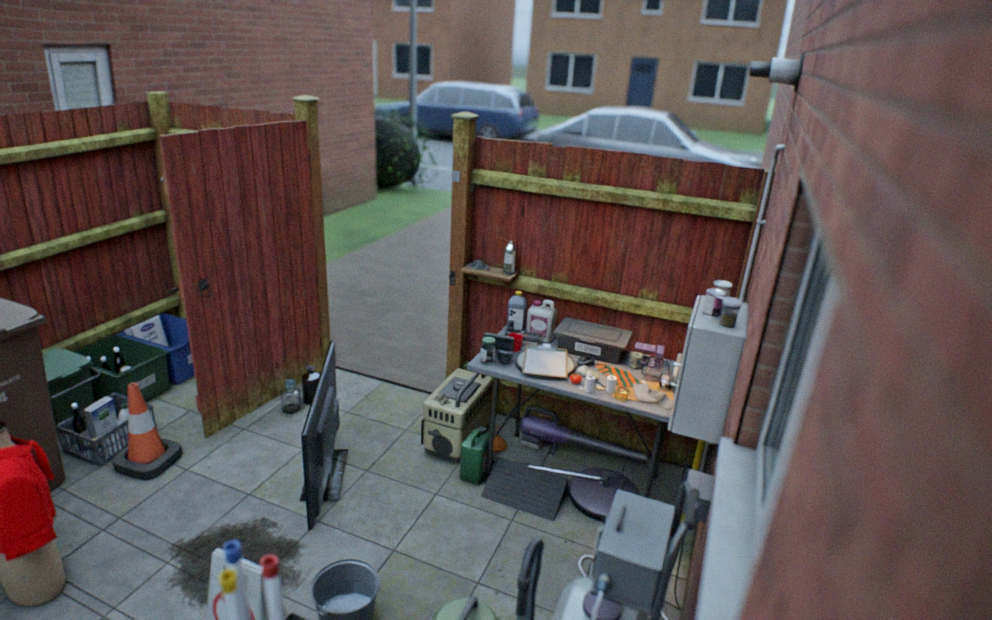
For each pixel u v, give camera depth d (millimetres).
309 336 4237
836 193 985
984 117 400
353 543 3021
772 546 880
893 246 565
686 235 3263
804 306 1714
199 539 2981
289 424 3910
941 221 445
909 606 356
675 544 1823
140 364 3927
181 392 4184
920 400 413
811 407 811
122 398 3785
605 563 1951
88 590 2647
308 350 4262
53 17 4700
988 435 306
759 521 1571
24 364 2909
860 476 516
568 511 3312
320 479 3094
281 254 3833
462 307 3855
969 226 390
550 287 3616
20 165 3571
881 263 598
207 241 3337
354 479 3457
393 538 3065
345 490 3370
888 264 571
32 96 4677
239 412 3834
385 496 3341
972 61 446
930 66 550
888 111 695
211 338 3511
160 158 4430
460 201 3597
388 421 3992
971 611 289
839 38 1324
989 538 285
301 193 3863
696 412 2664
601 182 3337
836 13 1477
